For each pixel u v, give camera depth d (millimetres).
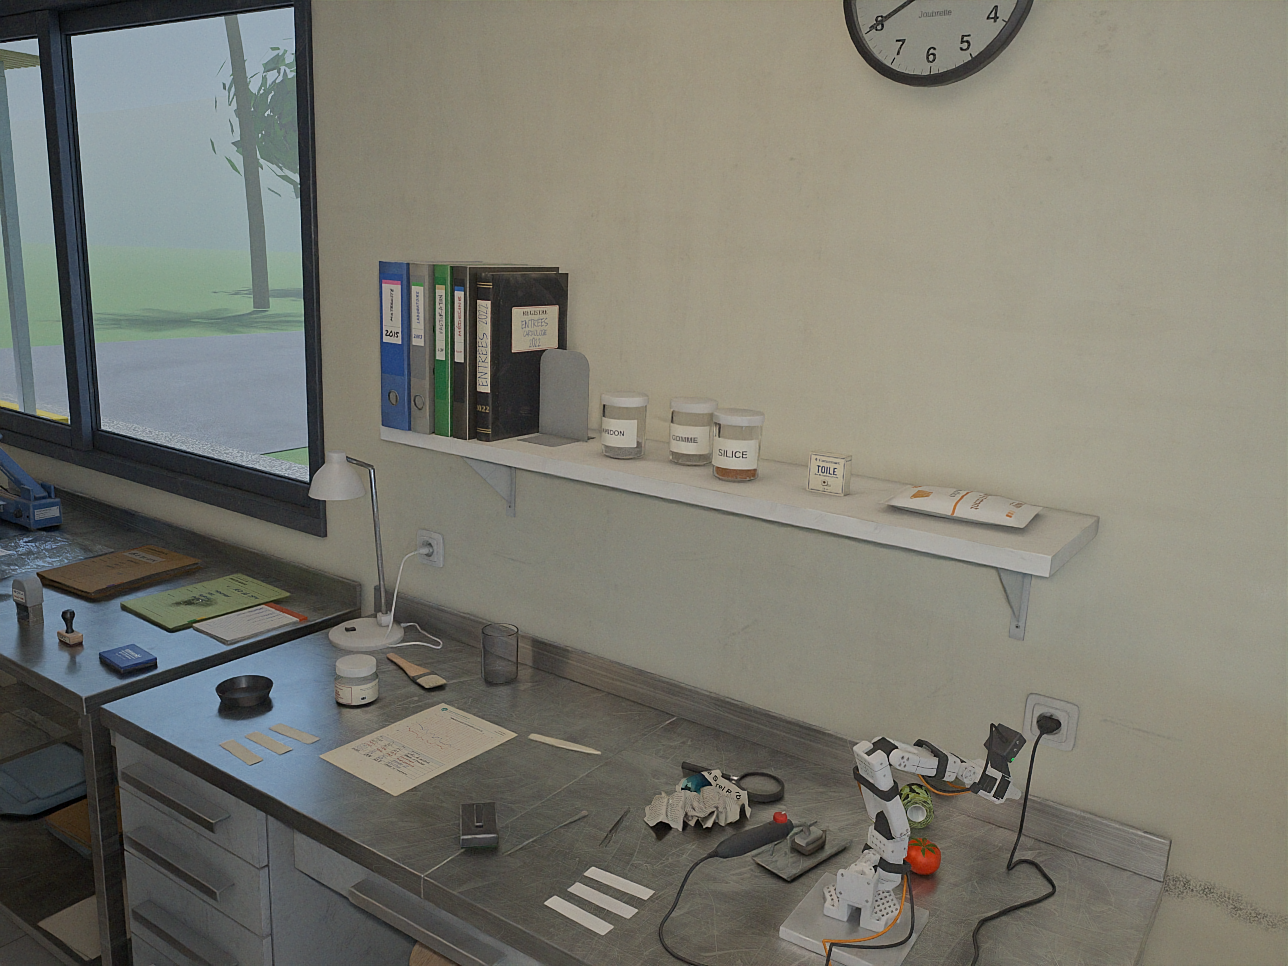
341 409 2588
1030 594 1691
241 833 1870
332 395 2598
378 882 1661
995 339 1656
